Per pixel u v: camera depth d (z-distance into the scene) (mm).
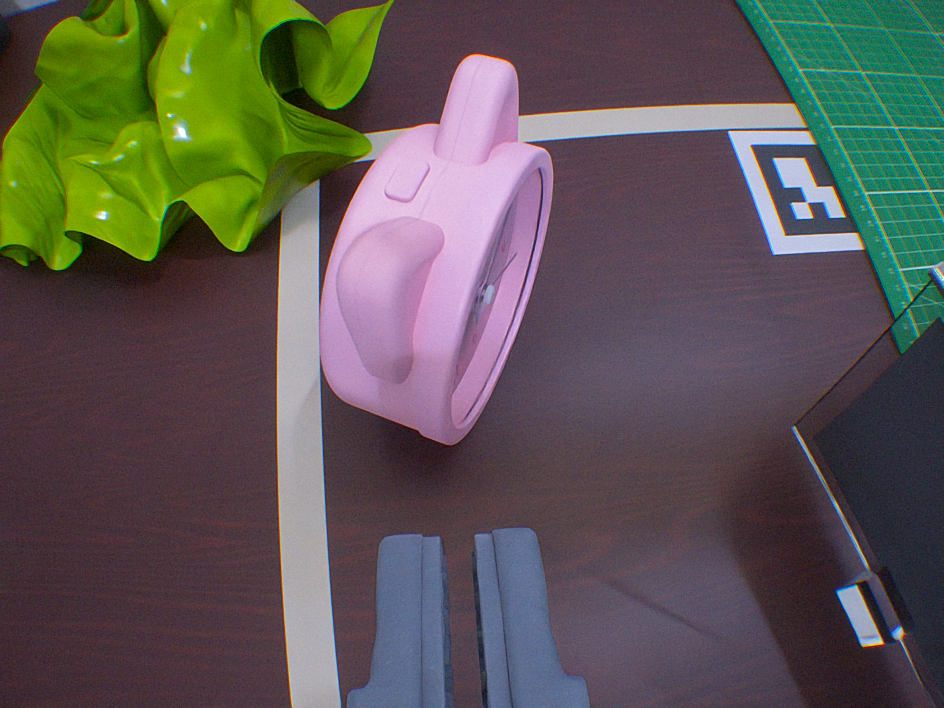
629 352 299
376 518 270
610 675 239
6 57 436
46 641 245
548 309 310
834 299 307
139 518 272
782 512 263
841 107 363
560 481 275
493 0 415
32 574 259
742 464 274
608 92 372
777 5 409
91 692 236
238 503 274
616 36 395
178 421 292
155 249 315
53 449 287
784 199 334
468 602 254
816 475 269
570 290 314
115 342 311
